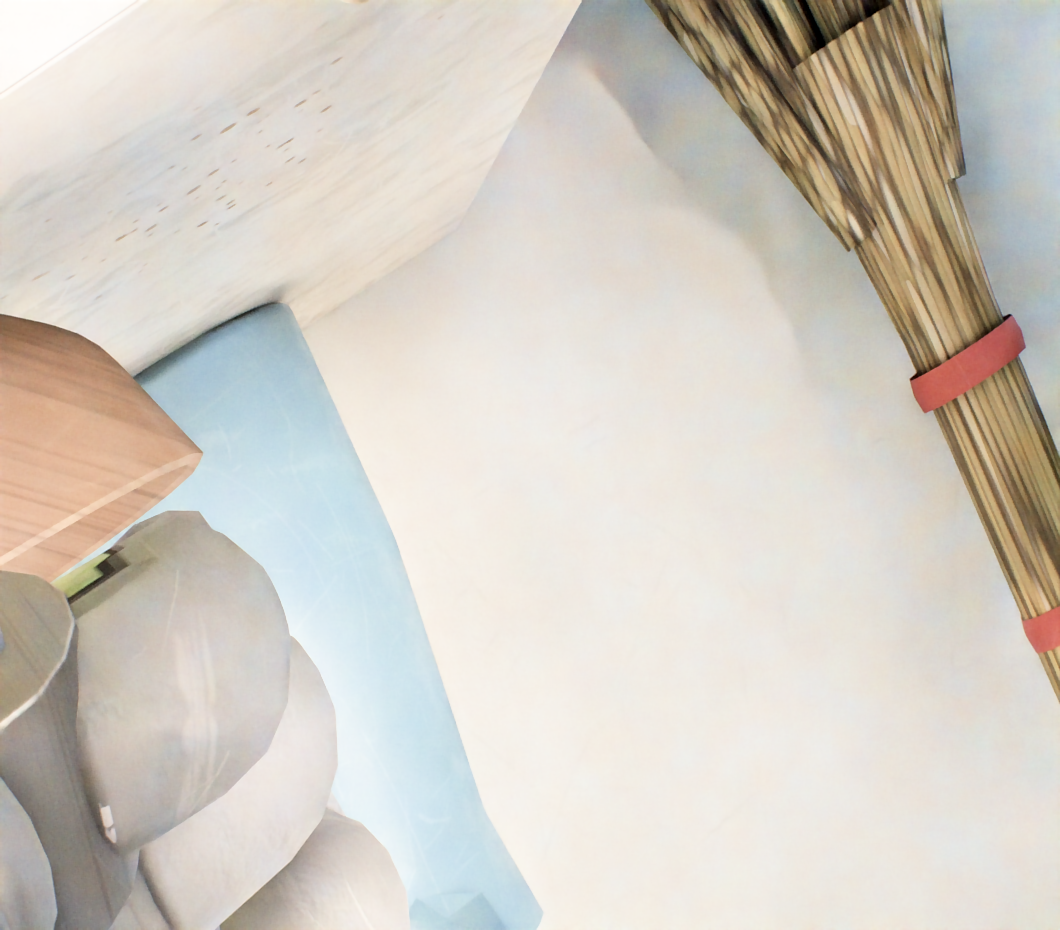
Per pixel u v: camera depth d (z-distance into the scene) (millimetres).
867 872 977
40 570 469
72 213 435
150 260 542
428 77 545
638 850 966
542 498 967
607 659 968
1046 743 988
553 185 972
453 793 758
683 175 979
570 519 968
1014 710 987
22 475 362
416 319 964
